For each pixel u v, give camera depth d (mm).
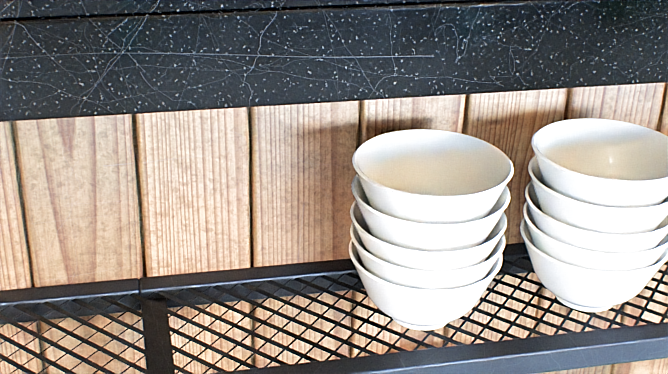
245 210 854
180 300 835
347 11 588
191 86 588
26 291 837
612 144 843
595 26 628
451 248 739
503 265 914
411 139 813
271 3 576
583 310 833
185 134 810
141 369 750
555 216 787
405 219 732
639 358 803
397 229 730
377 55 605
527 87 638
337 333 936
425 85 621
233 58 586
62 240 830
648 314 1010
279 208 861
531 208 802
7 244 821
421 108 847
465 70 623
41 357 760
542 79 637
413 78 617
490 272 791
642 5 628
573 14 621
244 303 898
